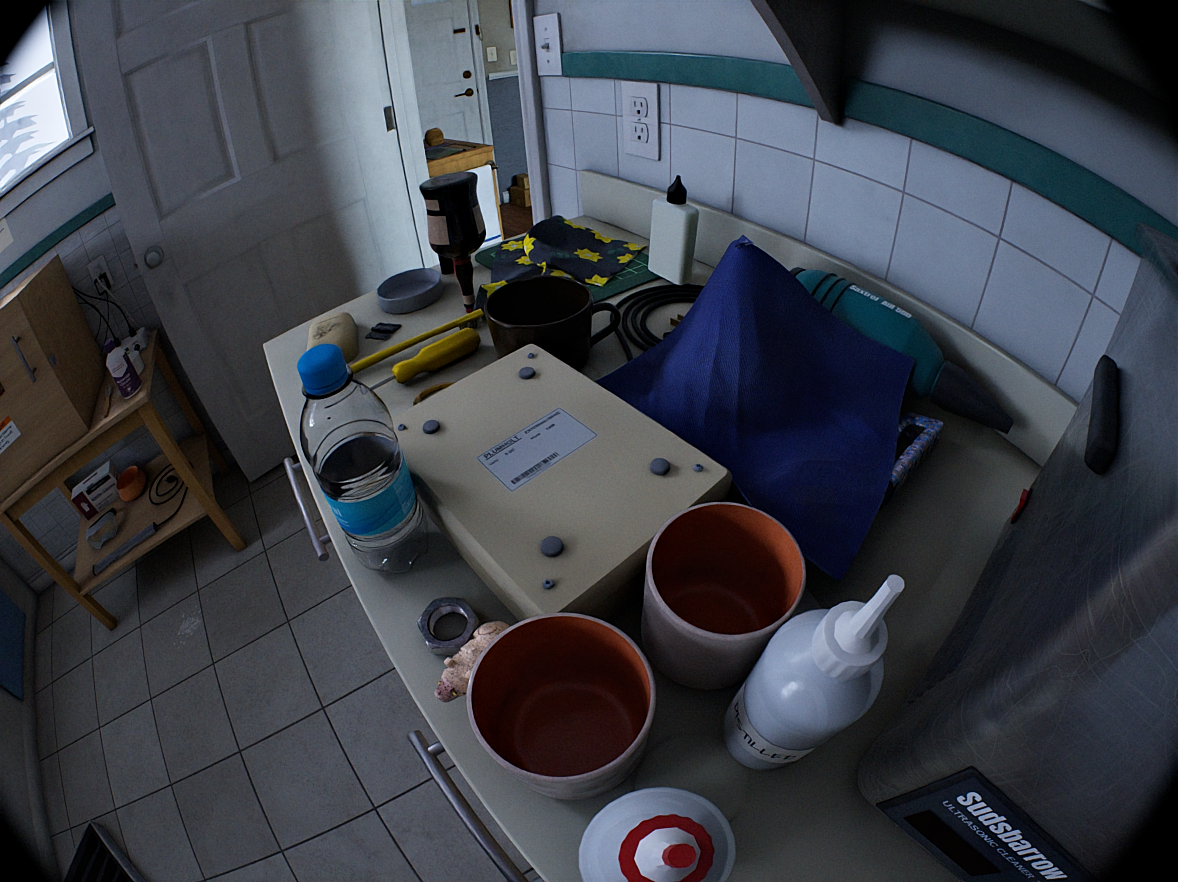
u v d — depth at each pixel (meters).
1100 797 0.065
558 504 0.299
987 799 0.114
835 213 0.464
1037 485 0.246
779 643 0.186
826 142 0.423
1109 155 0.179
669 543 0.275
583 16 0.563
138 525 1.247
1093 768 0.070
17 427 0.722
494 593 0.320
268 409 1.580
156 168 0.903
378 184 1.443
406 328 0.573
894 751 0.174
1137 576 0.062
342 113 1.221
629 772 0.219
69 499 1.221
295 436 0.450
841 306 0.414
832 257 0.487
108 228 0.990
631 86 0.580
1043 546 0.156
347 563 0.346
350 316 0.572
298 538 1.478
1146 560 0.060
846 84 0.356
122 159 0.803
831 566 0.285
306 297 1.485
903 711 0.210
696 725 0.254
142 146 0.834
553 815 0.222
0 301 0.710
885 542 0.328
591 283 0.607
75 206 0.858
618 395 0.455
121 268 1.094
